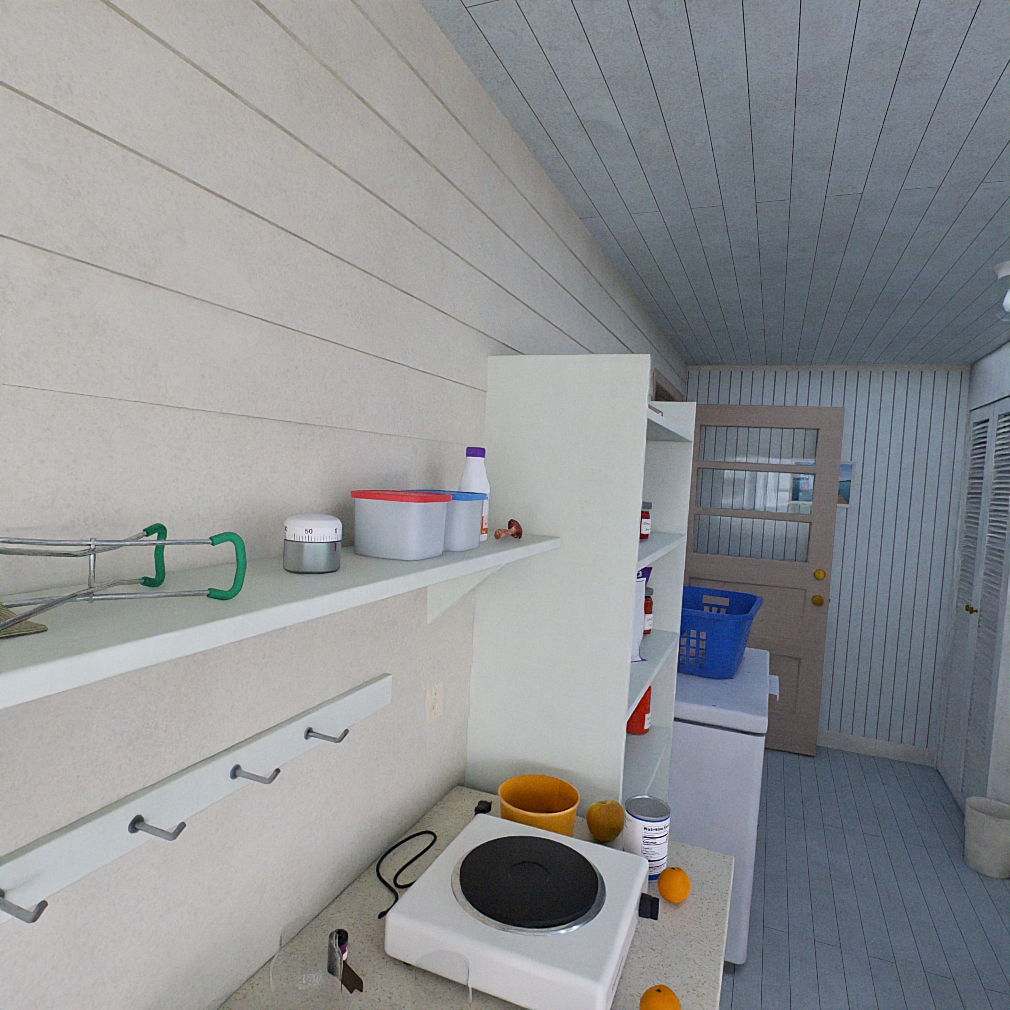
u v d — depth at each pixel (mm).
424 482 1157
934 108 1243
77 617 475
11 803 550
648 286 2527
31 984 571
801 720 3815
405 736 1161
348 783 1005
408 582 745
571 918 860
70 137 554
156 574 604
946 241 1896
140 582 573
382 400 1018
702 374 4187
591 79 1220
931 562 3743
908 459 3772
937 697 3749
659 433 1683
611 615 1285
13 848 551
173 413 672
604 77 1211
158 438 656
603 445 1282
